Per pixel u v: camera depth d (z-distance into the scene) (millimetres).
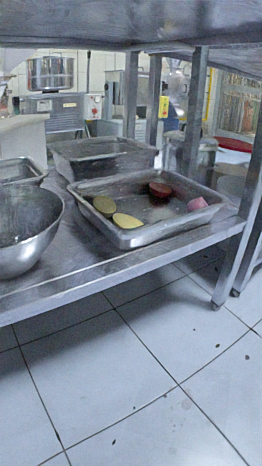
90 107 1825
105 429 504
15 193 506
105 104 2151
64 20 518
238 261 722
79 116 1884
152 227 465
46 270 445
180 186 707
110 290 915
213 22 473
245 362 659
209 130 3533
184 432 497
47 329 751
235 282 873
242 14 408
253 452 452
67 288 410
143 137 2268
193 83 718
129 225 532
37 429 487
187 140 822
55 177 846
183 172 883
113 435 491
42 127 1278
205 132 3558
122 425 514
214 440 477
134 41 780
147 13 458
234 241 695
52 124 1801
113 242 511
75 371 637
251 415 521
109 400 570
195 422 517
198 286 946
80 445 466
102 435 490
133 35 683
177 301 879
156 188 707
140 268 488
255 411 529
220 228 597
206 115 3338
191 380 621
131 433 497
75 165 710
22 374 609
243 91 2830
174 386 608
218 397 572
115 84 2017
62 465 429
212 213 590
